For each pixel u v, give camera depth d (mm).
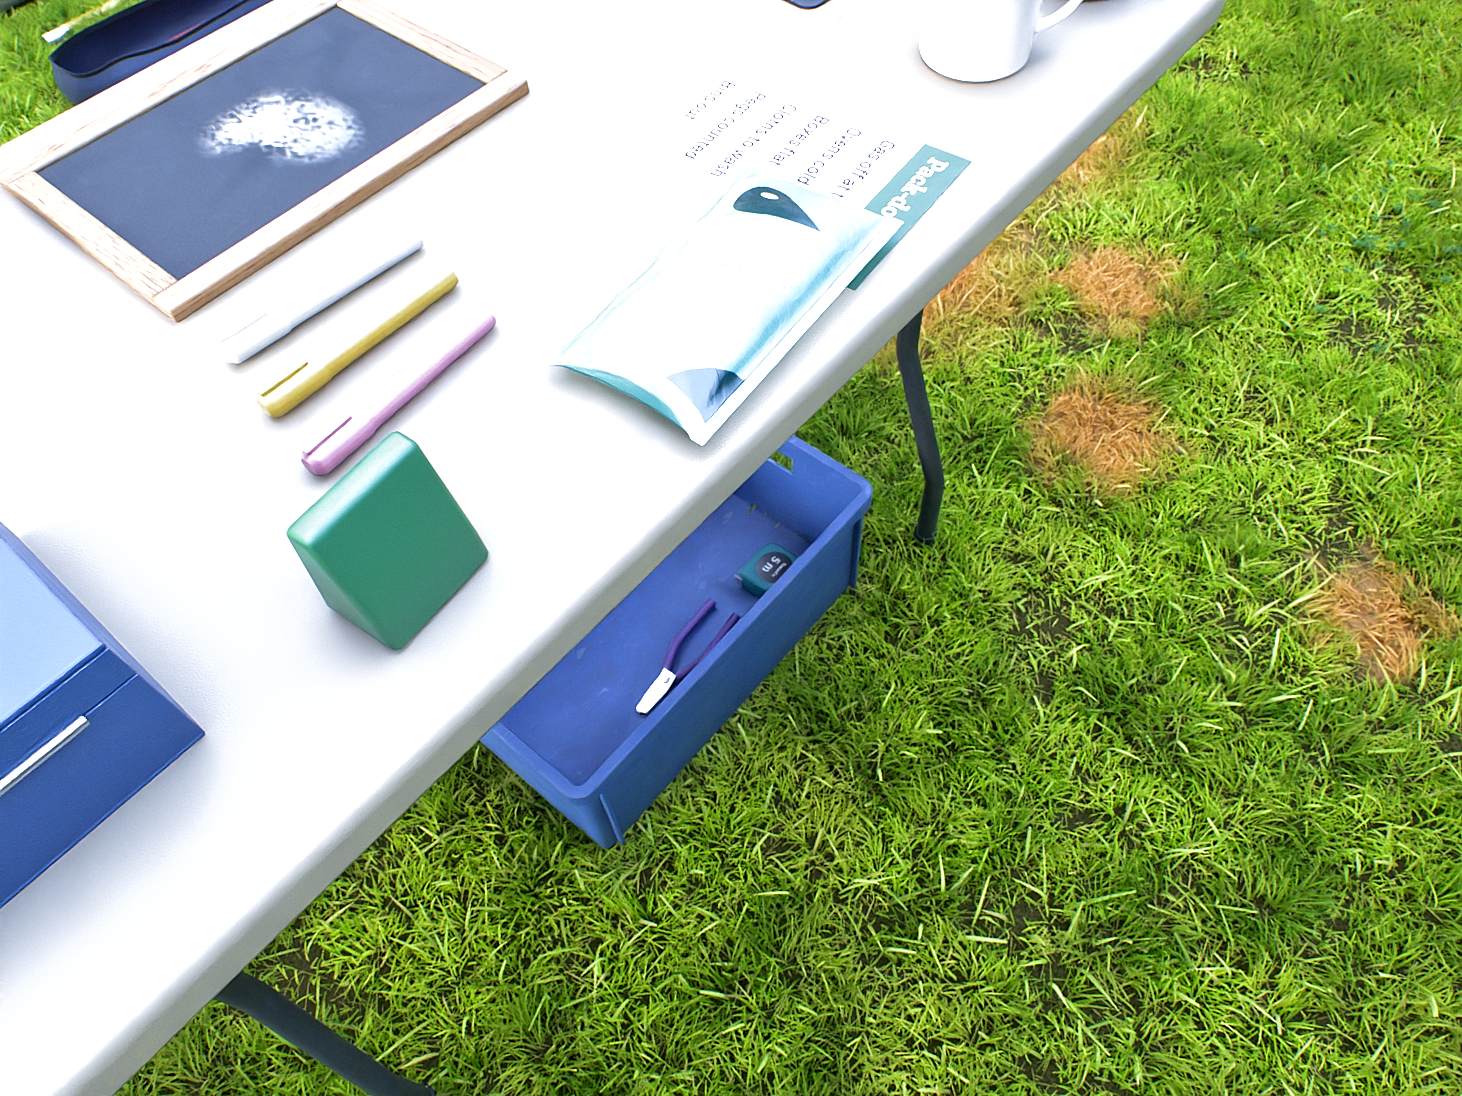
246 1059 1079
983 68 729
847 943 1129
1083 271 1668
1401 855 1155
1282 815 1165
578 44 791
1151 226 1743
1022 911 1140
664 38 791
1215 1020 1064
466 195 697
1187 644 1301
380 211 691
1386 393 1513
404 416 590
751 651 1203
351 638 511
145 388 611
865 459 1466
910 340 1136
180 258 662
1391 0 2070
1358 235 1694
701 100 743
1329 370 1532
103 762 445
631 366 566
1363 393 1504
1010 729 1228
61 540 552
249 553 542
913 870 1170
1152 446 1477
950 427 1517
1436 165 1780
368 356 617
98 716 429
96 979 427
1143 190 1754
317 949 1150
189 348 628
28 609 422
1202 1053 1044
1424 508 1408
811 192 635
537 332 622
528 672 515
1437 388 1502
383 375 608
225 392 606
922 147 702
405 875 1190
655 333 569
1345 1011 1071
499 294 642
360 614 481
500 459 569
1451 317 1574
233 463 576
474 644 506
